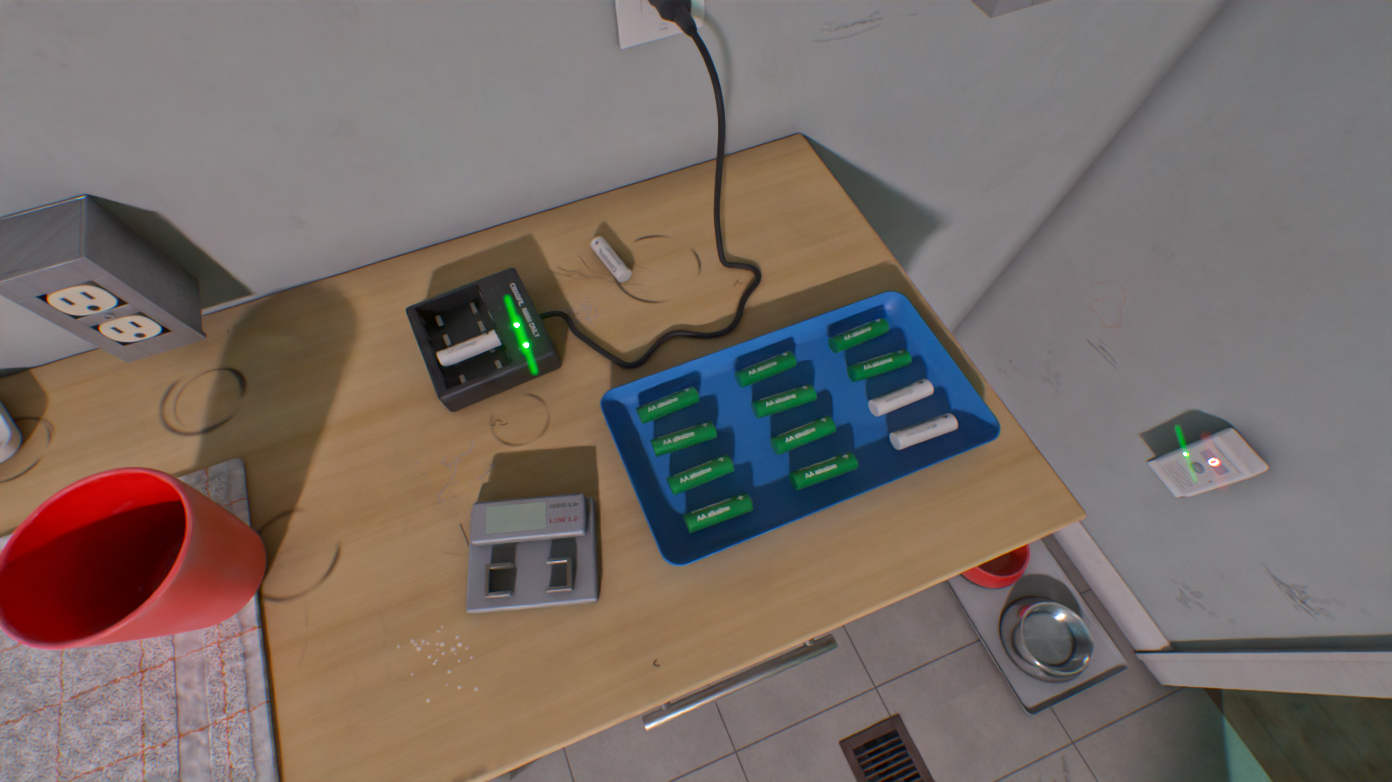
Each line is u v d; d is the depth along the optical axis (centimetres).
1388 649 76.9
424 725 38.1
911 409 46.7
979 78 64.2
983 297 124.3
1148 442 100.0
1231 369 83.1
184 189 42.5
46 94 34.7
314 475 45.8
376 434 47.2
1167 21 67.7
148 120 37.8
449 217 53.7
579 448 46.2
